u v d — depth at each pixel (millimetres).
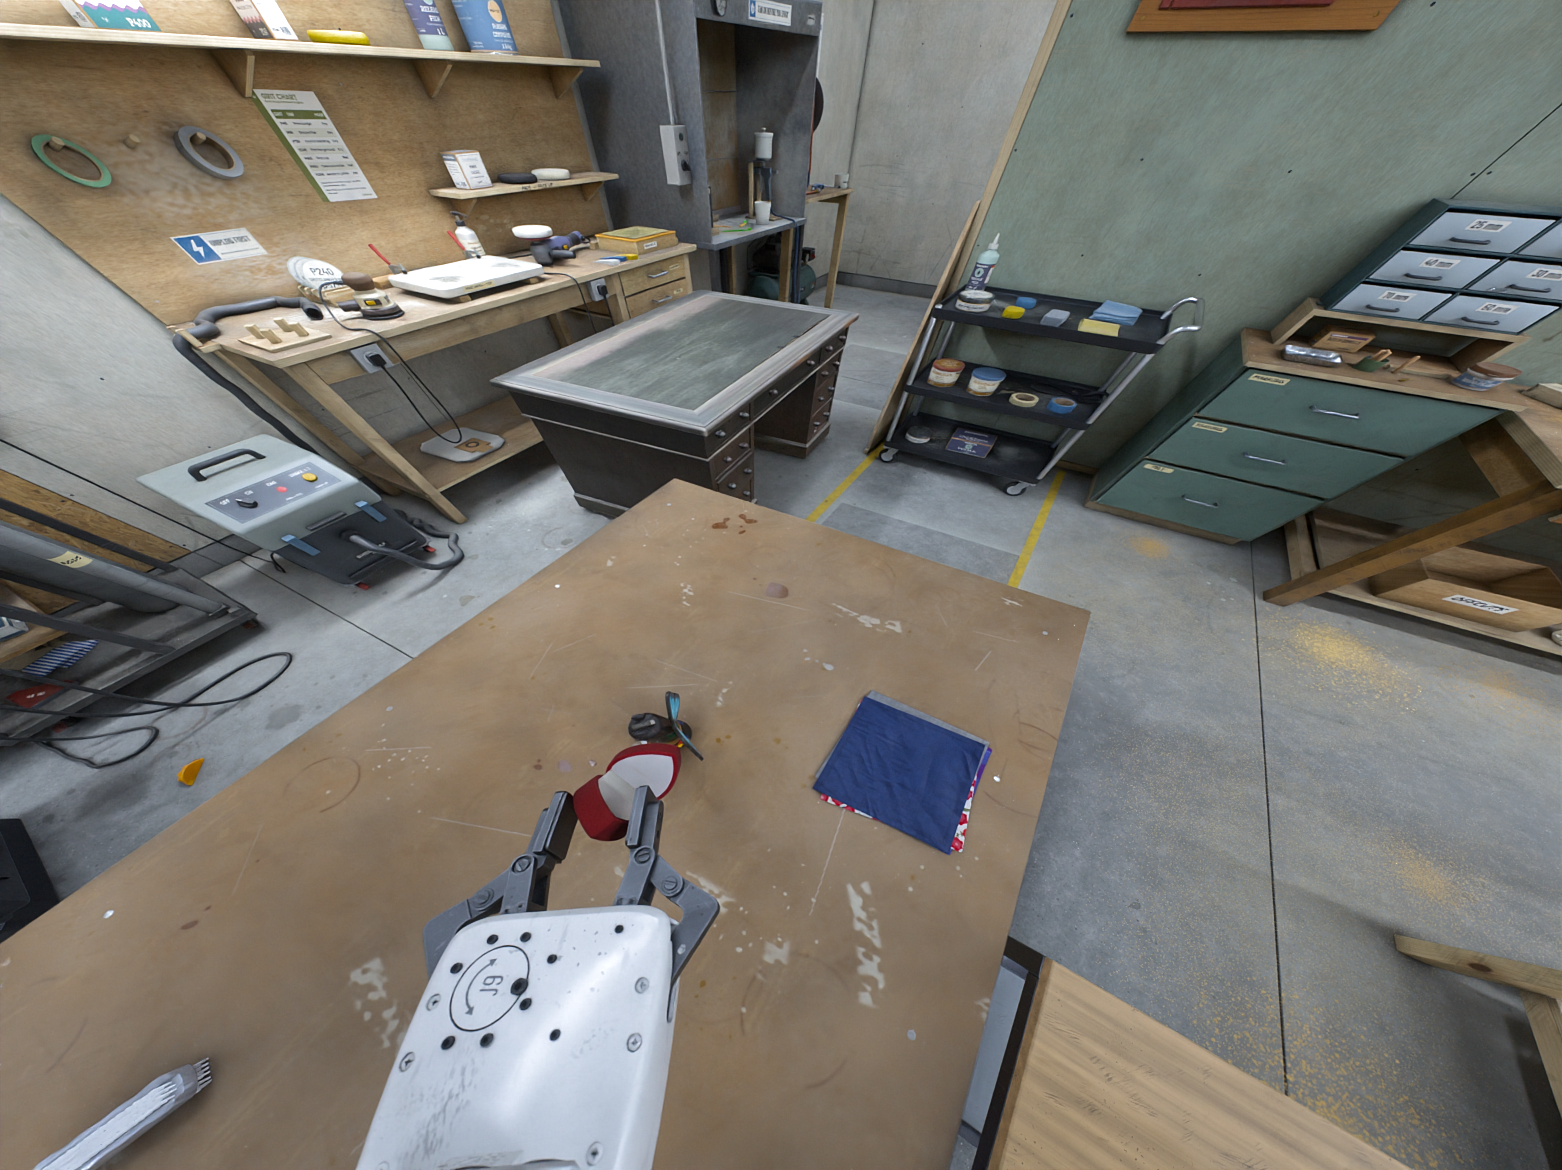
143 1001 409
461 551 1789
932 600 750
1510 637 1439
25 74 968
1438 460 1625
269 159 1288
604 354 1493
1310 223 1305
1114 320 1543
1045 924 1036
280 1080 379
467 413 2164
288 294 1465
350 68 1316
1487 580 1576
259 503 1273
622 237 1926
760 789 543
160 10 1048
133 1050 389
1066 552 1882
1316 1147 350
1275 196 1292
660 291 2114
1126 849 1143
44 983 416
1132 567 1829
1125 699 1427
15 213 1049
